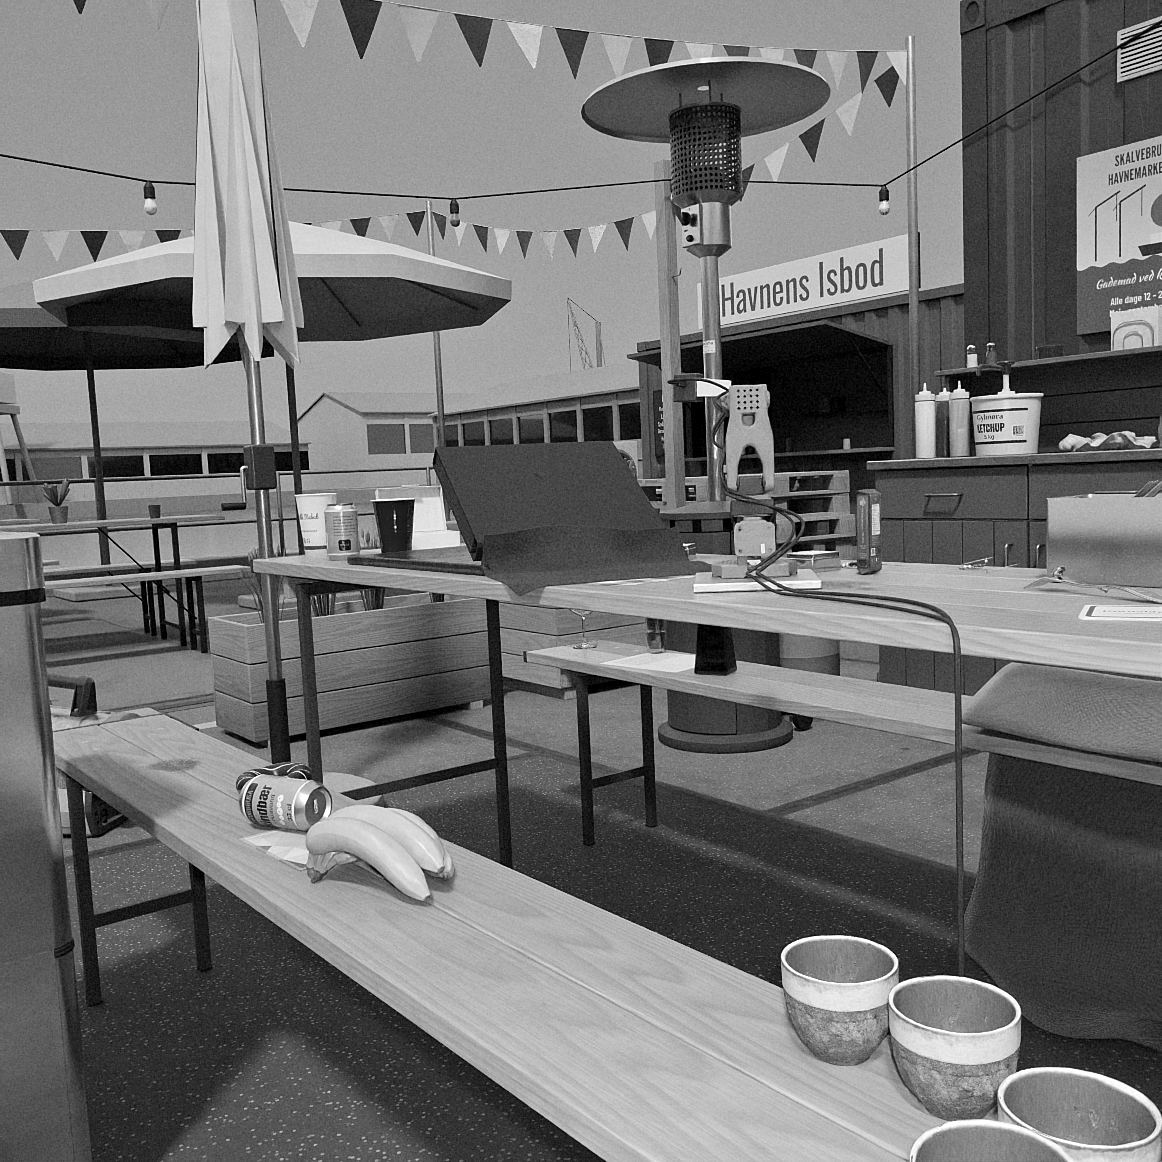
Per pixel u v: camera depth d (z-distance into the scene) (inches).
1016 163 157.72
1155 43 140.34
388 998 40.55
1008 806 72.54
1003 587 51.13
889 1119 30.42
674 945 42.15
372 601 173.57
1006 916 71.50
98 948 90.14
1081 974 66.57
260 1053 72.23
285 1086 68.12
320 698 160.86
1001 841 72.67
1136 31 141.98
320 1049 72.40
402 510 89.41
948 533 145.16
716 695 91.76
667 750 145.30
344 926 45.39
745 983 38.79
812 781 128.16
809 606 47.51
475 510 70.98
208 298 112.60
